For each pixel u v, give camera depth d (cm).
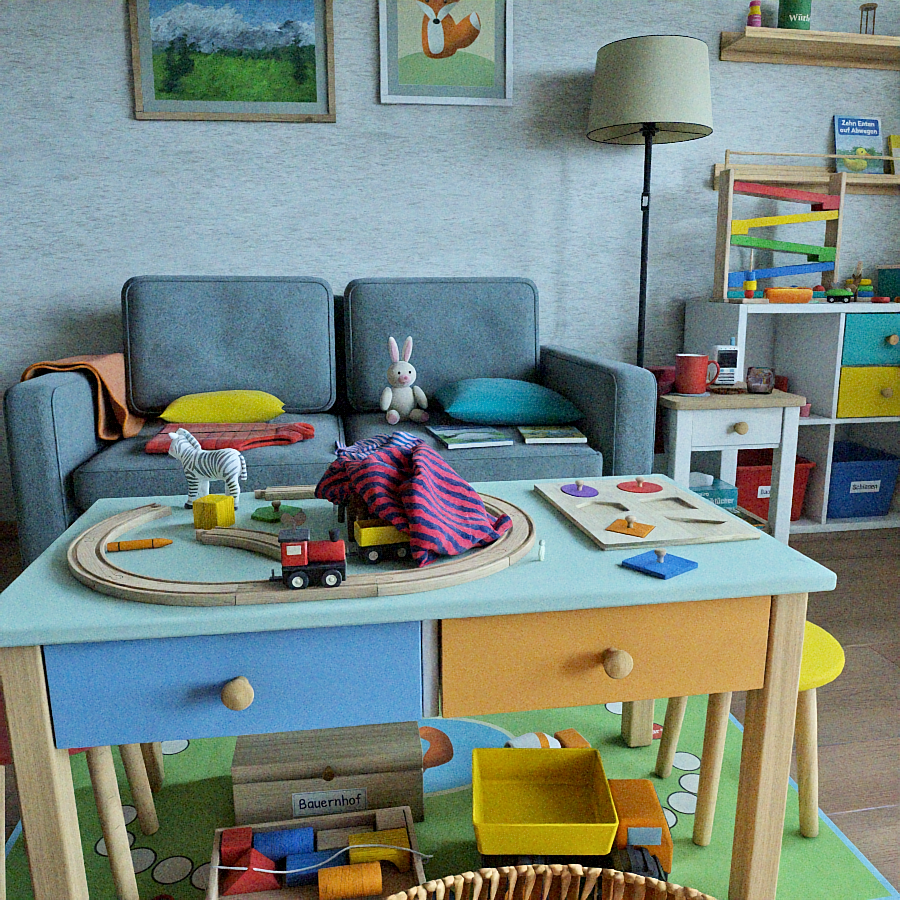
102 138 236.8
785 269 257.3
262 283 227.1
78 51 230.9
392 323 232.8
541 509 113.8
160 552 96.5
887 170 275.4
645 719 136.9
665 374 211.7
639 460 192.6
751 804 96.0
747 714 96.5
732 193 249.3
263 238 250.0
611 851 100.4
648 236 247.7
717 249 258.0
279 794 115.1
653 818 100.8
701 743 139.0
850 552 238.0
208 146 241.9
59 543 99.9
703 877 107.2
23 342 245.3
